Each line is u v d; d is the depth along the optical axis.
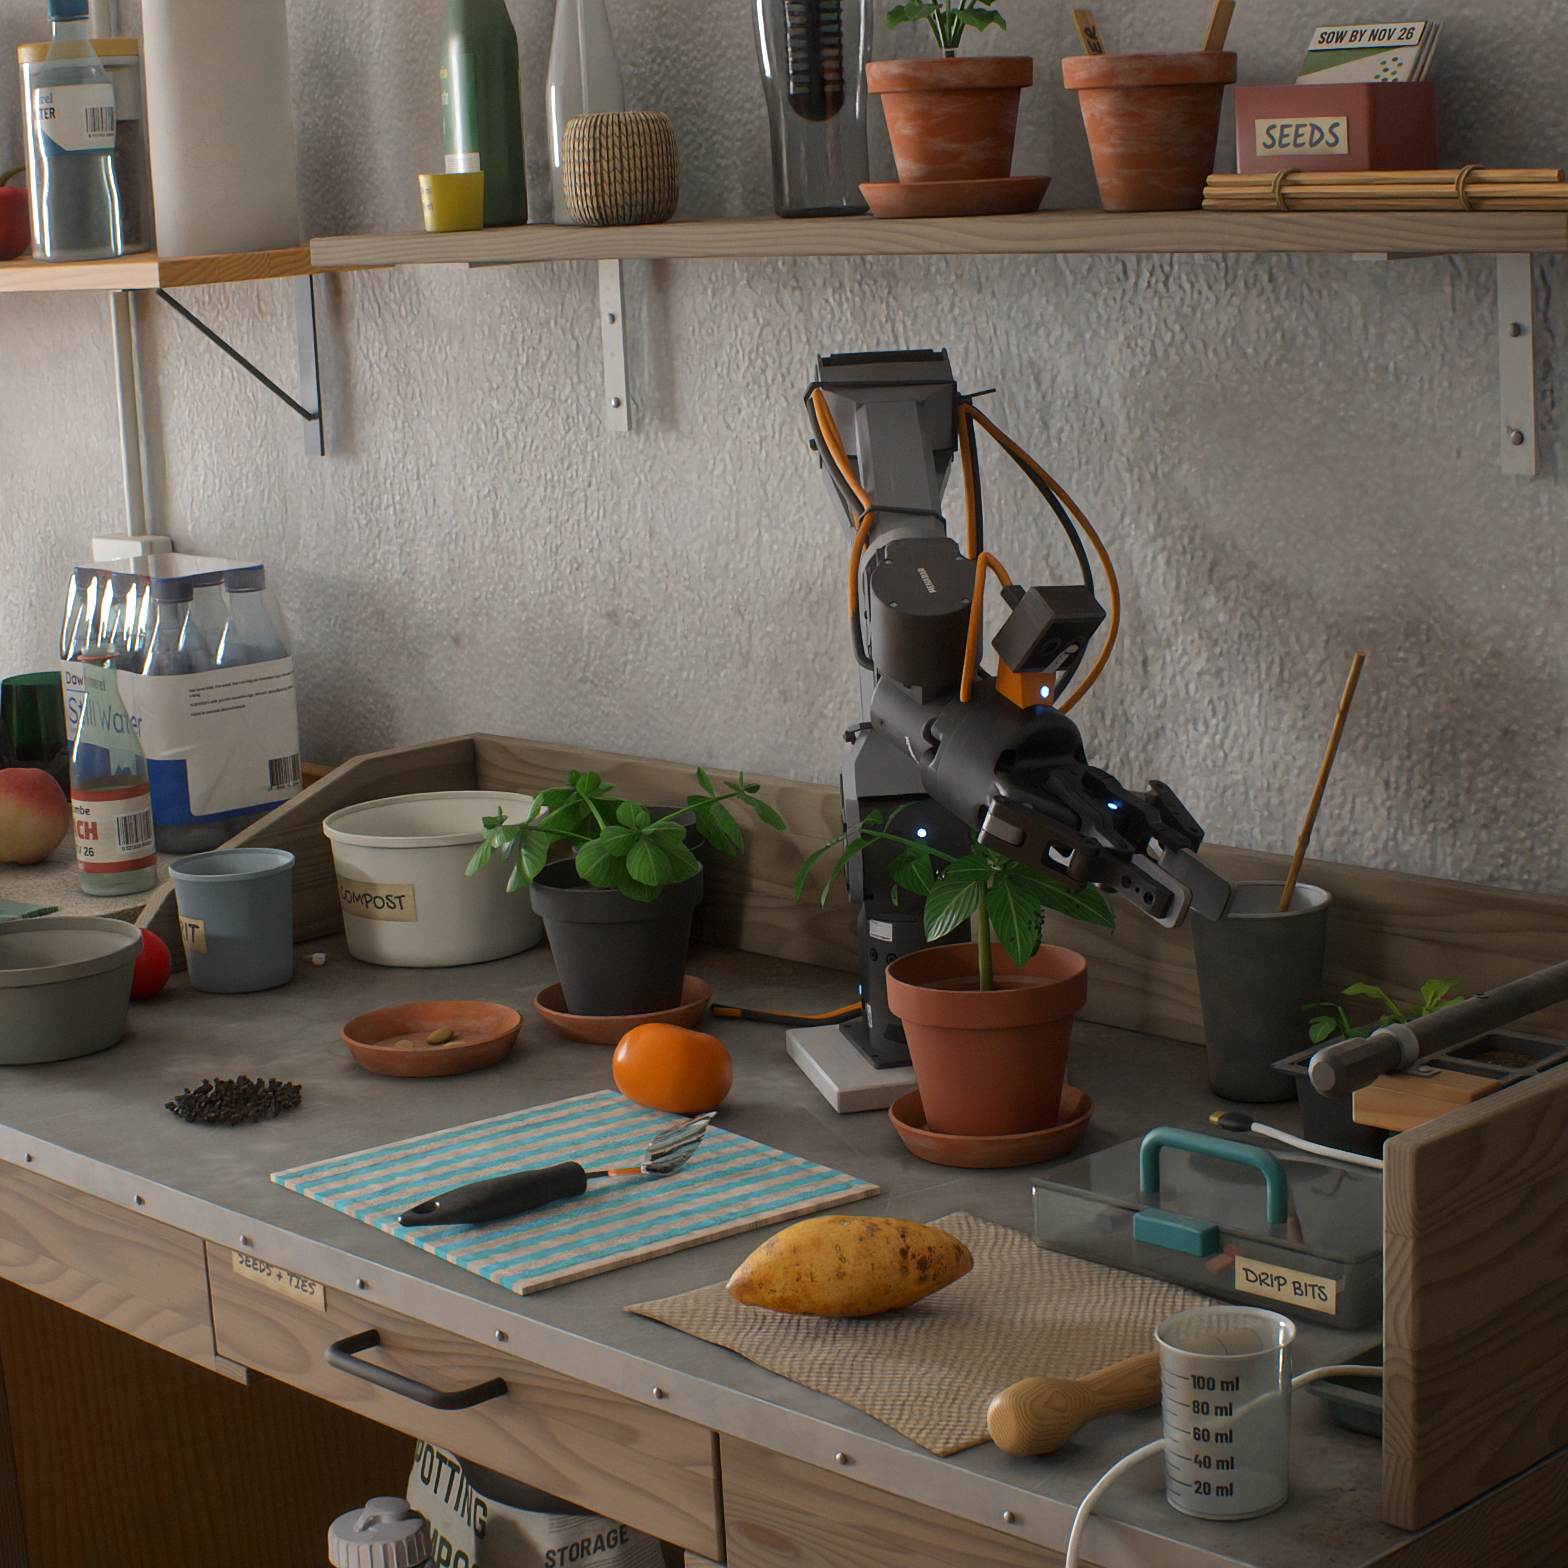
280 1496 2.476
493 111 2.241
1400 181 1.633
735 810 2.257
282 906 2.233
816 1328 1.538
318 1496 2.502
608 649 2.389
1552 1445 1.337
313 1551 2.504
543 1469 1.661
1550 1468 1.338
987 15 1.888
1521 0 1.731
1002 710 1.653
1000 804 1.596
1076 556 2.038
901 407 1.922
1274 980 1.836
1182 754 2.004
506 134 2.247
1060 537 2.045
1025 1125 1.780
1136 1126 1.831
